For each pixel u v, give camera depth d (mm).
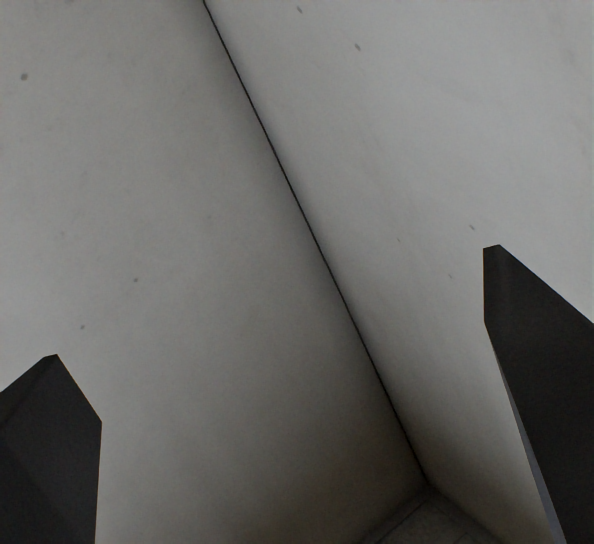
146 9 1148
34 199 1166
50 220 1187
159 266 1290
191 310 1341
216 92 1238
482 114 855
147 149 1219
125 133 1195
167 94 1204
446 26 813
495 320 85
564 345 77
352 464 1615
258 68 1185
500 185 907
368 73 975
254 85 1229
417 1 823
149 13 1152
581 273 886
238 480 1500
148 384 1350
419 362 1383
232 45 1203
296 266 1404
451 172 968
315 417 1532
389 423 1623
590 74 701
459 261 1079
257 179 1317
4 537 94
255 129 1287
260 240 1356
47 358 110
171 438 1405
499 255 97
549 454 65
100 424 116
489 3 745
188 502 1466
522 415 70
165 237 1278
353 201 1212
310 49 1043
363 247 1281
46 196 1173
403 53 897
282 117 1223
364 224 1229
